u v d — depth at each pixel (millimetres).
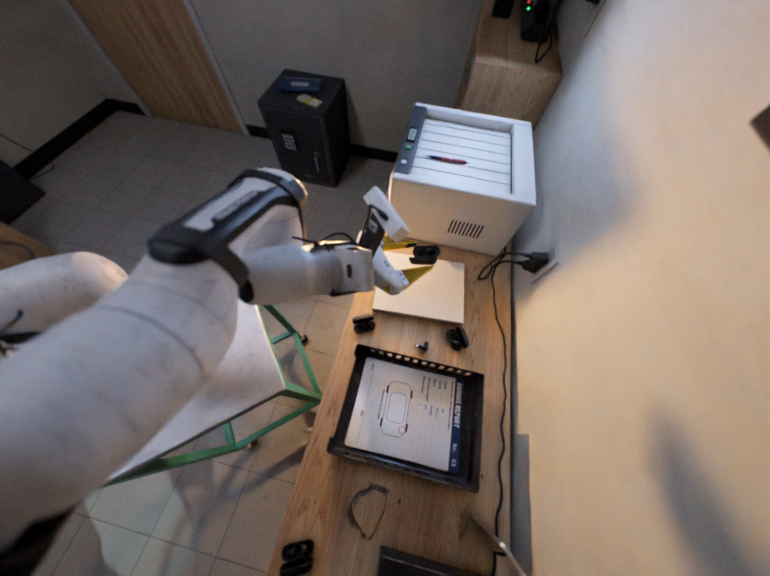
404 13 1379
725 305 293
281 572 486
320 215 1891
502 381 699
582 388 472
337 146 1854
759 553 229
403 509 566
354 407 648
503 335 754
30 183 1786
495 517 563
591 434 431
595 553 378
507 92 911
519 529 558
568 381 511
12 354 157
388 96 1752
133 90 2147
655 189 415
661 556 299
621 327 420
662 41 468
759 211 282
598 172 563
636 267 417
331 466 597
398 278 456
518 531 560
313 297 1588
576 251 577
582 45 764
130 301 201
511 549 569
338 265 387
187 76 1948
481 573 525
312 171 1928
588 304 504
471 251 895
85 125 2178
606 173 537
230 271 257
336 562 523
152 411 181
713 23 381
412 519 559
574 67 783
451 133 847
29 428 134
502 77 877
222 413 600
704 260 323
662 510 308
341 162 2012
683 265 347
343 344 728
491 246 846
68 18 1780
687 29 422
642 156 455
